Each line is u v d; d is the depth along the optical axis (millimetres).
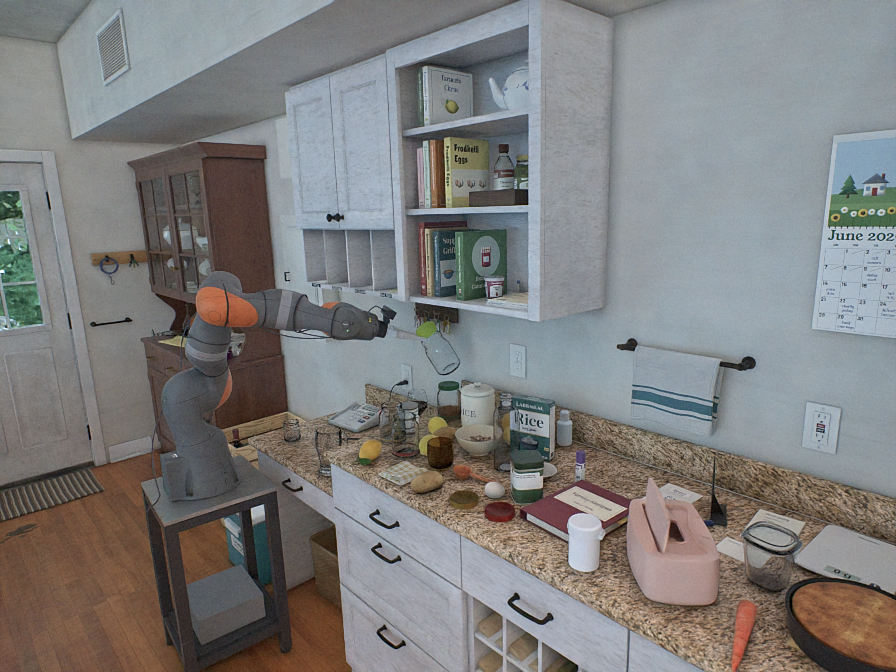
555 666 1363
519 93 1571
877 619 980
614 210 1676
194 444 2010
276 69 2044
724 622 1059
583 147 1563
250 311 1808
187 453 2019
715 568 1077
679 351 1603
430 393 2457
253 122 3178
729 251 1459
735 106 1392
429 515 1498
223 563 2834
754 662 965
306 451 2261
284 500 2540
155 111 2776
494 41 1687
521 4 1412
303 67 2027
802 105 1291
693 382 1510
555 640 1256
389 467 1743
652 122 1549
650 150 1566
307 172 2284
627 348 1649
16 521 3287
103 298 3889
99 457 3994
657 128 1542
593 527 1199
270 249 3294
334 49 1816
